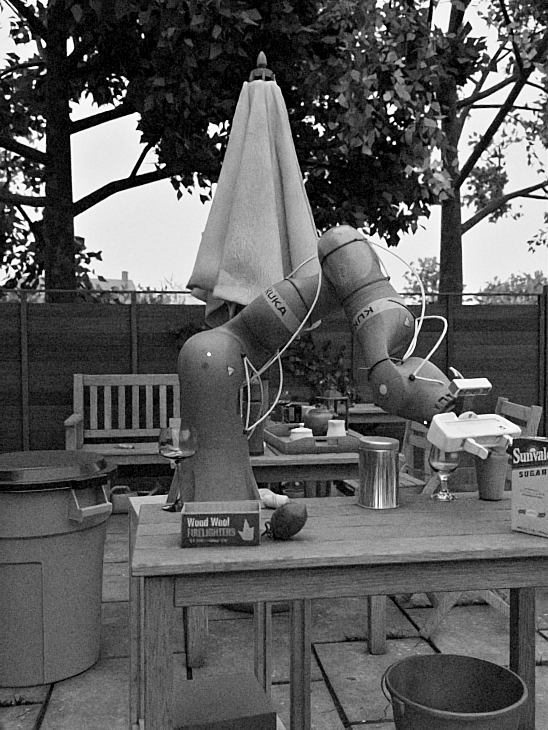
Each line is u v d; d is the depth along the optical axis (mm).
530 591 1764
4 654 2579
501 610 2981
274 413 3939
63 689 2572
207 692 1986
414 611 3265
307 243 3236
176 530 1439
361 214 7628
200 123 7278
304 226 3244
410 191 7779
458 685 1677
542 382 6065
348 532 1417
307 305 1851
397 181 7818
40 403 5505
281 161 3273
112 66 8468
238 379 1855
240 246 3192
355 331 1763
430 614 3230
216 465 1845
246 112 3289
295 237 3235
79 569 2644
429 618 2960
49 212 7455
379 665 2734
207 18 5608
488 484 1685
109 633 3048
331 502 1678
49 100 7387
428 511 1589
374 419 5262
